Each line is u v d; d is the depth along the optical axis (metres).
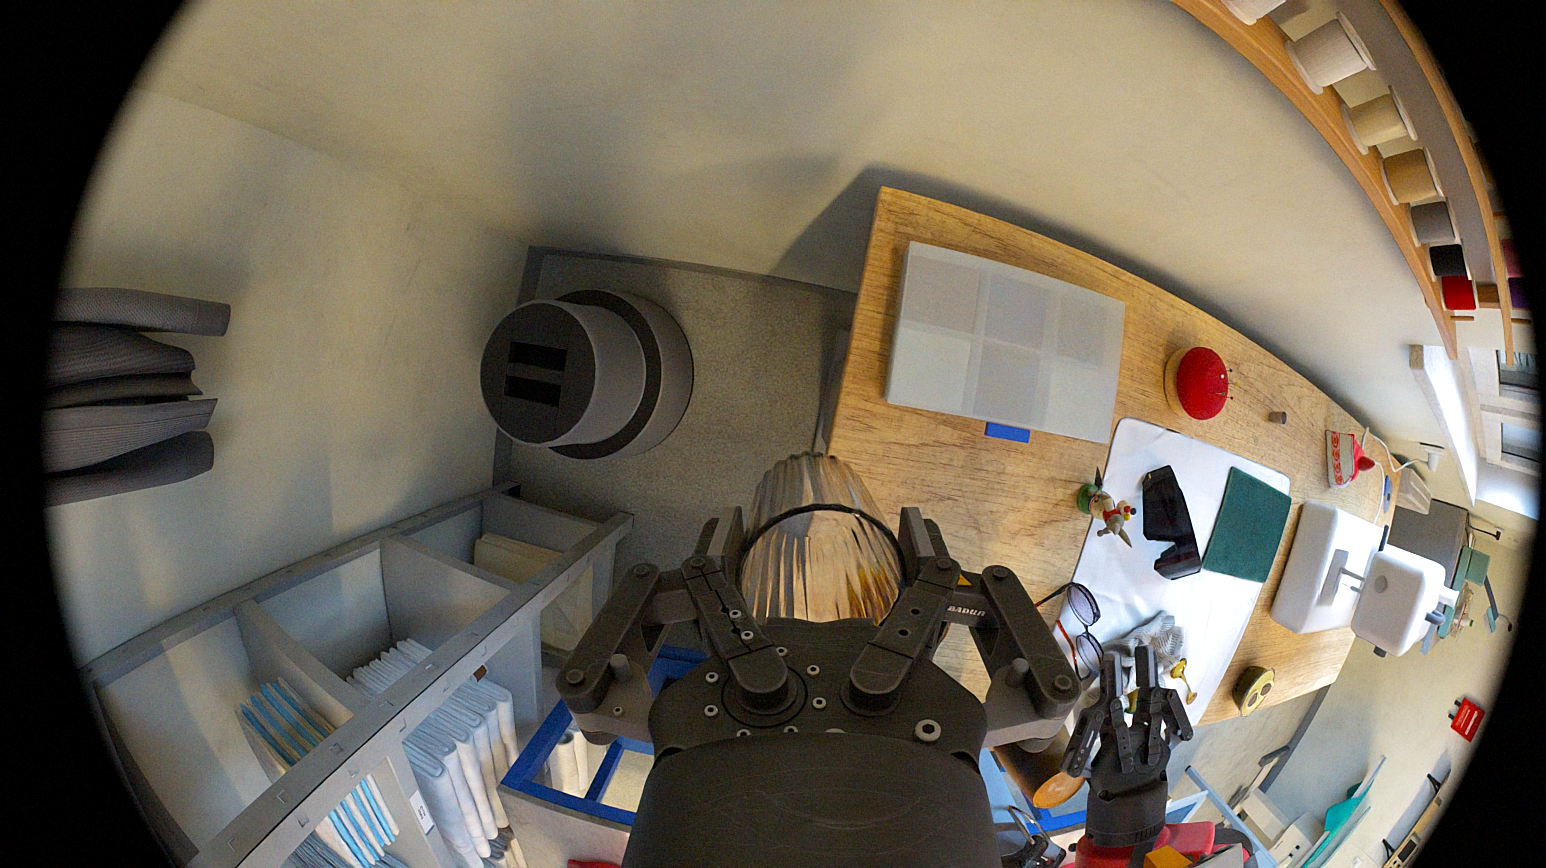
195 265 0.182
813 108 0.324
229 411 0.298
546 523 1.042
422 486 0.804
